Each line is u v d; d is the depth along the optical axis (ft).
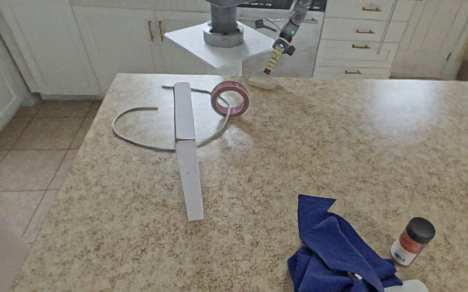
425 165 2.587
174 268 1.744
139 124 2.608
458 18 9.203
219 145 2.517
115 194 2.069
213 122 2.724
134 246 1.816
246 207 2.097
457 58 10.152
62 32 6.172
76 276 1.660
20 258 3.465
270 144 2.587
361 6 6.531
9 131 6.560
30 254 1.721
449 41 9.695
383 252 1.951
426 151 2.722
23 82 6.897
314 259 1.789
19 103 6.649
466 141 2.887
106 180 2.146
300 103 3.075
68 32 6.186
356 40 7.049
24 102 7.127
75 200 2.004
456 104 3.357
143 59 6.763
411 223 1.711
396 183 2.401
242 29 4.023
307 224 2.036
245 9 6.272
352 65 7.484
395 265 1.893
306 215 2.089
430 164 2.602
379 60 7.508
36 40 6.215
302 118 2.896
